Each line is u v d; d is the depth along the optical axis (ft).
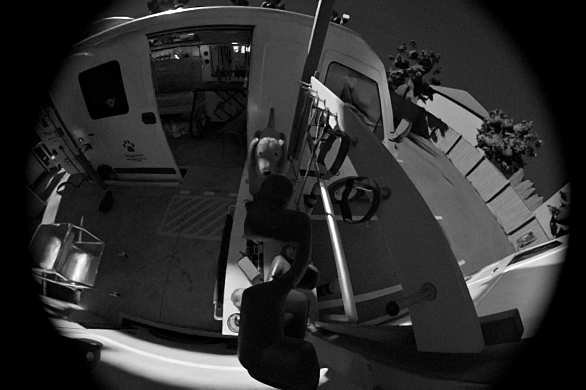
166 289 3.556
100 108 3.041
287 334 1.045
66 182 3.971
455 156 24.737
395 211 0.778
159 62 5.537
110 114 3.172
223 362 1.787
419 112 33.033
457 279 0.386
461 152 23.168
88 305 2.088
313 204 6.397
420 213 0.612
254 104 4.619
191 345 2.380
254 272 1.999
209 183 6.523
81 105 2.354
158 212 5.063
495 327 0.208
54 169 4.054
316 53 2.673
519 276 1.618
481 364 0.174
